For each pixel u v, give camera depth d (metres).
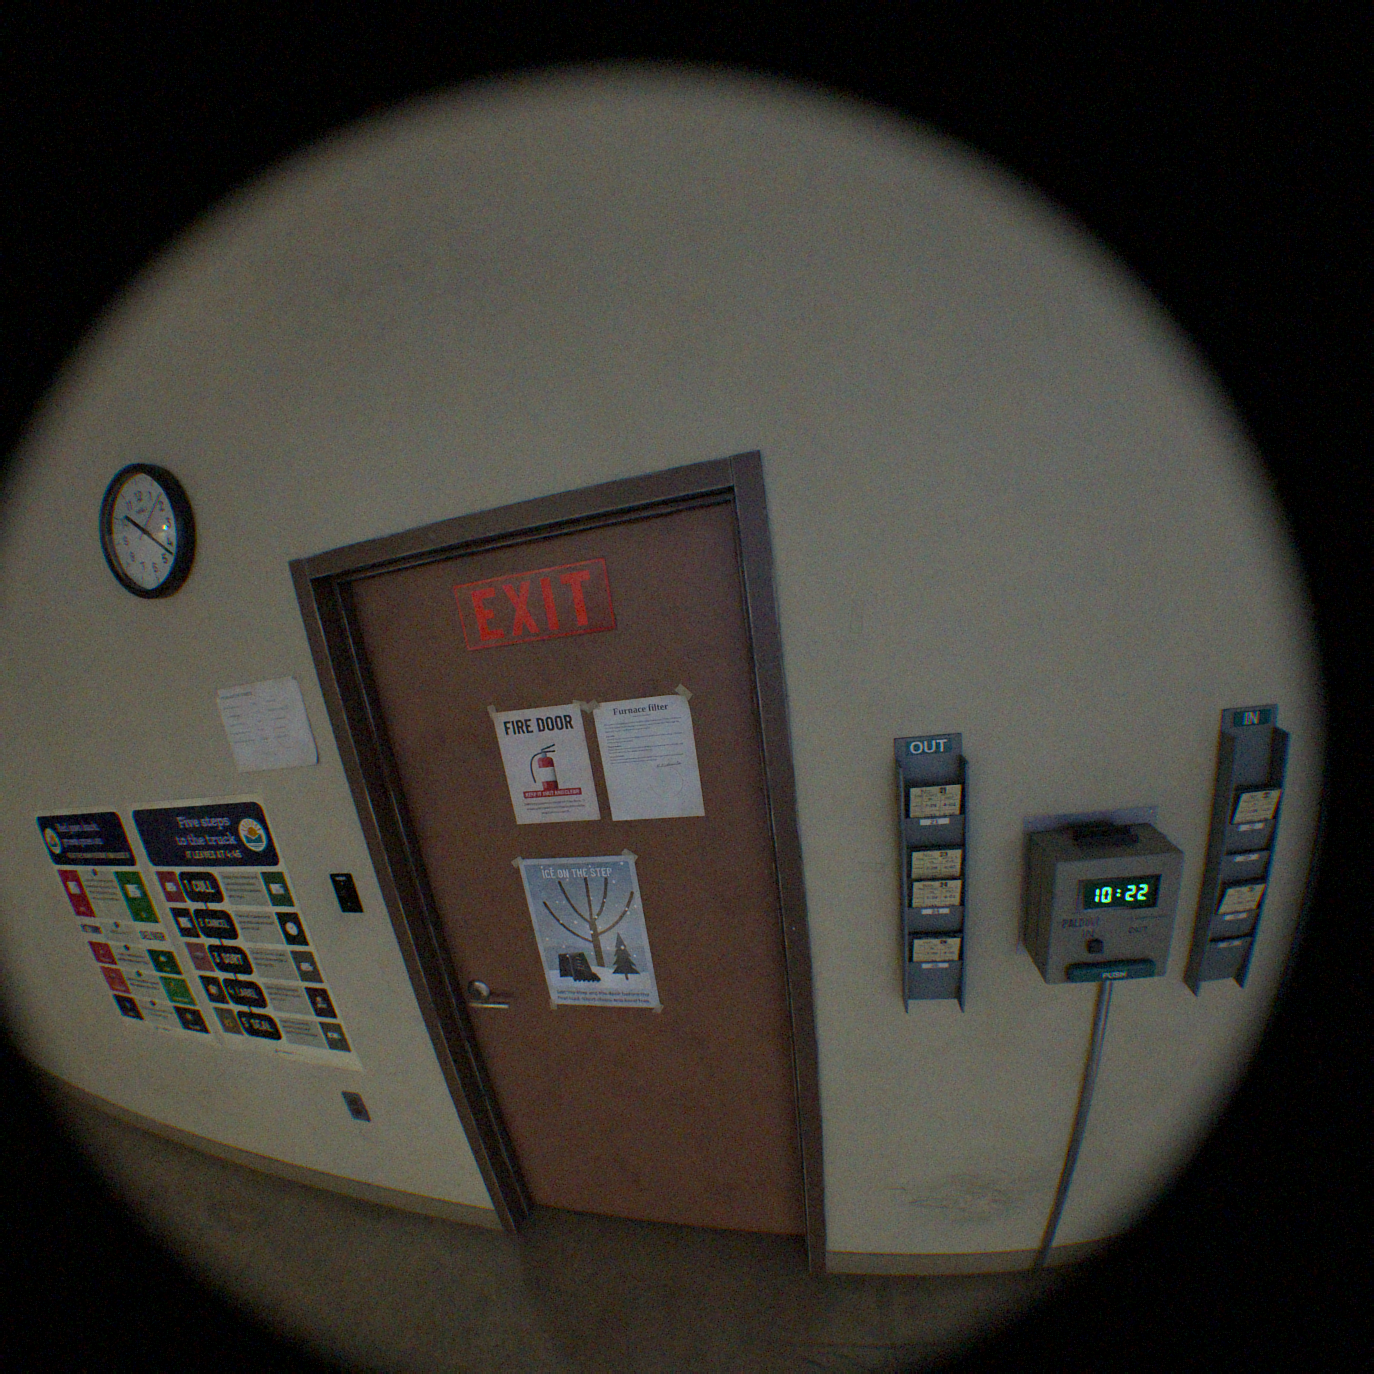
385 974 1.580
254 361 1.165
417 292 1.048
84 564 1.450
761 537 1.027
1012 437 0.895
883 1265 1.476
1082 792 1.024
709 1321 1.454
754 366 0.959
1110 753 0.993
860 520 0.991
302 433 1.187
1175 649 0.917
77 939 1.998
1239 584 0.858
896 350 0.900
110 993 2.038
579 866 1.446
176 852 1.665
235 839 1.577
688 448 1.024
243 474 1.249
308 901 1.573
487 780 1.441
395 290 1.056
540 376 1.045
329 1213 1.924
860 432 0.951
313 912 1.581
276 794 1.490
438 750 1.450
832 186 0.843
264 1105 1.959
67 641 1.550
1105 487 0.879
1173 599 0.897
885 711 1.072
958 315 0.861
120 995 2.018
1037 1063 1.197
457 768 1.452
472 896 1.556
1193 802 0.975
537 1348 1.431
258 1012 1.788
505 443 1.096
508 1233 1.805
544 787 1.405
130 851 1.730
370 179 0.997
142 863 1.731
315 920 1.588
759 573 1.045
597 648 1.277
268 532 1.275
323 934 1.597
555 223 0.958
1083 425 0.861
